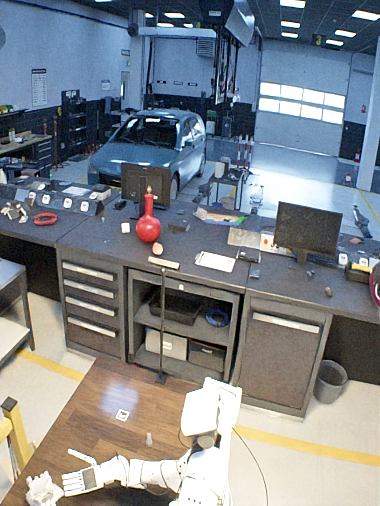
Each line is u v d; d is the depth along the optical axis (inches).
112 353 122.65
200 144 326.78
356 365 123.45
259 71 550.96
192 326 113.69
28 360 122.47
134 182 132.57
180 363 120.39
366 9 245.89
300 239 107.59
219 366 117.33
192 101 599.55
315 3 265.33
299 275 106.36
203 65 573.64
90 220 130.72
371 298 97.21
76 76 373.65
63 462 58.32
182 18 440.83
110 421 67.72
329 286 101.78
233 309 102.69
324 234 104.89
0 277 108.21
